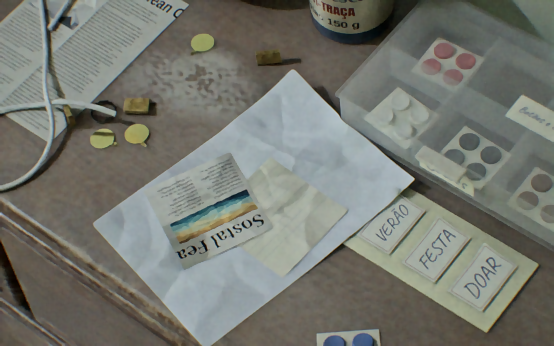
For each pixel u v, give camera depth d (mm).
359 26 1232
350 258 1130
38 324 1414
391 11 1248
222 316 1109
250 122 1210
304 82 1215
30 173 1197
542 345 1073
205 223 1158
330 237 1140
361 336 1086
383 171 1167
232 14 1282
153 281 1133
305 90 1214
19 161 1211
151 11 1291
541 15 1220
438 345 1080
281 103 1216
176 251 1145
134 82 1248
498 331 1082
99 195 1184
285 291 1118
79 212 1176
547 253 1117
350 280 1118
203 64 1252
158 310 1120
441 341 1082
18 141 1223
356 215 1149
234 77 1241
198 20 1282
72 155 1210
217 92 1234
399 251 1127
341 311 1104
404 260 1120
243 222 1155
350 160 1179
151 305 1123
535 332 1079
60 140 1220
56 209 1180
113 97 1241
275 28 1269
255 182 1177
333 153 1186
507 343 1076
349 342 1087
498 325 1085
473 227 1133
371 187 1162
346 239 1137
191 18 1284
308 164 1183
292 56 1249
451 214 1142
